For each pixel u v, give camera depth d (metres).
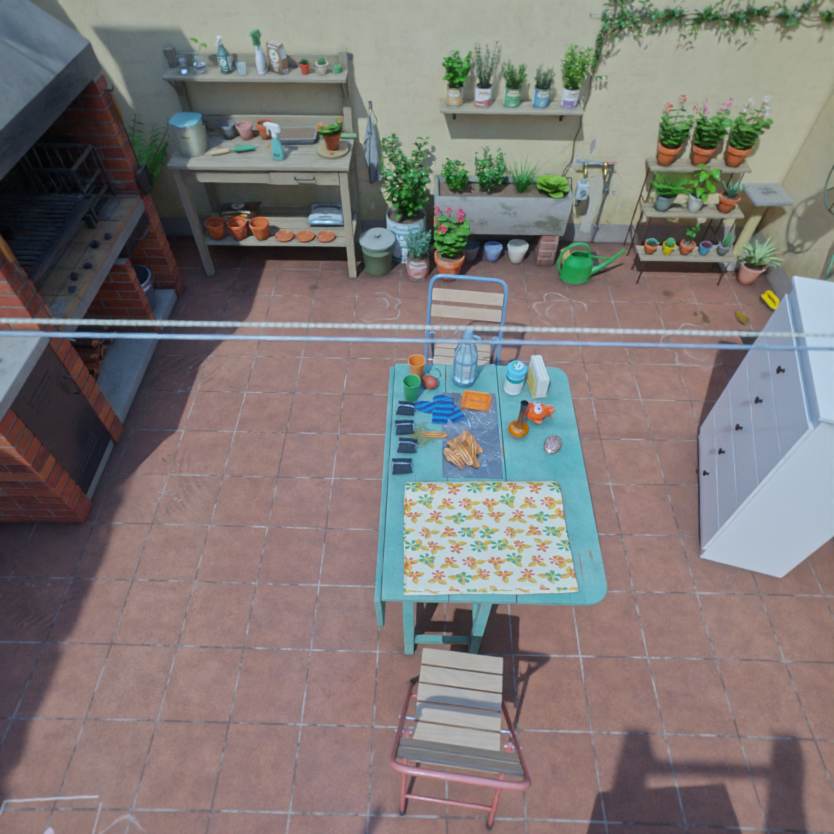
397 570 2.029
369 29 3.404
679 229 4.407
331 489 3.091
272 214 4.233
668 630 2.628
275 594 2.726
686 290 4.145
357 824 2.168
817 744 2.348
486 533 2.117
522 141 3.907
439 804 2.208
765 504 2.415
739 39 3.411
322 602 2.704
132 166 3.372
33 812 2.192
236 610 2.676
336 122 3.422
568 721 2.391
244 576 2.781
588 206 4.274
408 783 2.251
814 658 2.555
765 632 2.624
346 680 2.488
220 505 3.025
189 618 2.651
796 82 3.589
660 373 3.632
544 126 3.825
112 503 3.027
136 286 3.481
